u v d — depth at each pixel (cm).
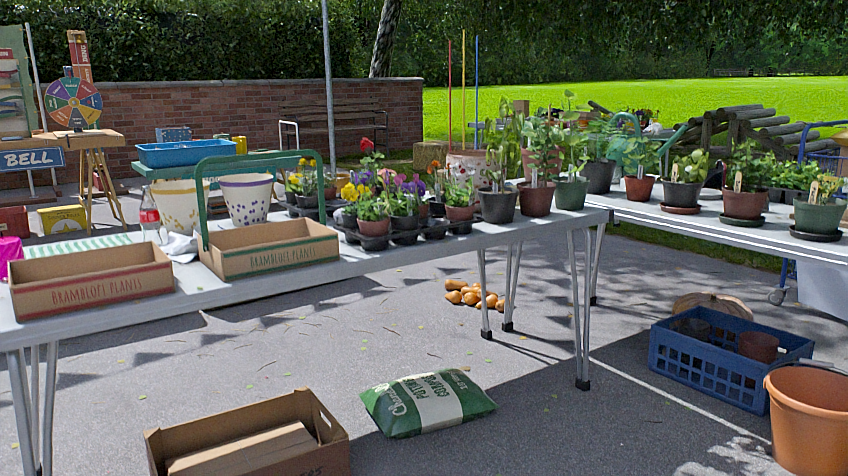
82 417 217.5
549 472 184.3
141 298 132.8
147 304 130.8
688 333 236.2
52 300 123.2
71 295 124.9
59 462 192.2
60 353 268.2
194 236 164.9
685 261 385.1
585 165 236.5
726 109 833.3
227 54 811.5
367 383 238.7
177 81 749.3
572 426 208.0
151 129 738.0
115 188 635.5
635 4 539.3
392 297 330.0
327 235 155.0
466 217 180.3
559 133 251.3
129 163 732.3
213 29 793.3
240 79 813.8
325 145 869.7
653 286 341.4
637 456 191.4
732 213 188.0
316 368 251.4
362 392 232.0
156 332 288.9
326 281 154.2
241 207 190.9
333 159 541.9
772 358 223.5
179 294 135.4
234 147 516.6
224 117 783.1
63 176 696.7
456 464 188.6
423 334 282.7
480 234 182.2
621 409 218.0
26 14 681.5
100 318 126.2
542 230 194.2
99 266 145.6
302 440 189.0
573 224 201.7
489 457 191.8
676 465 186.8
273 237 168.8
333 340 277.7
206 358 261.6
